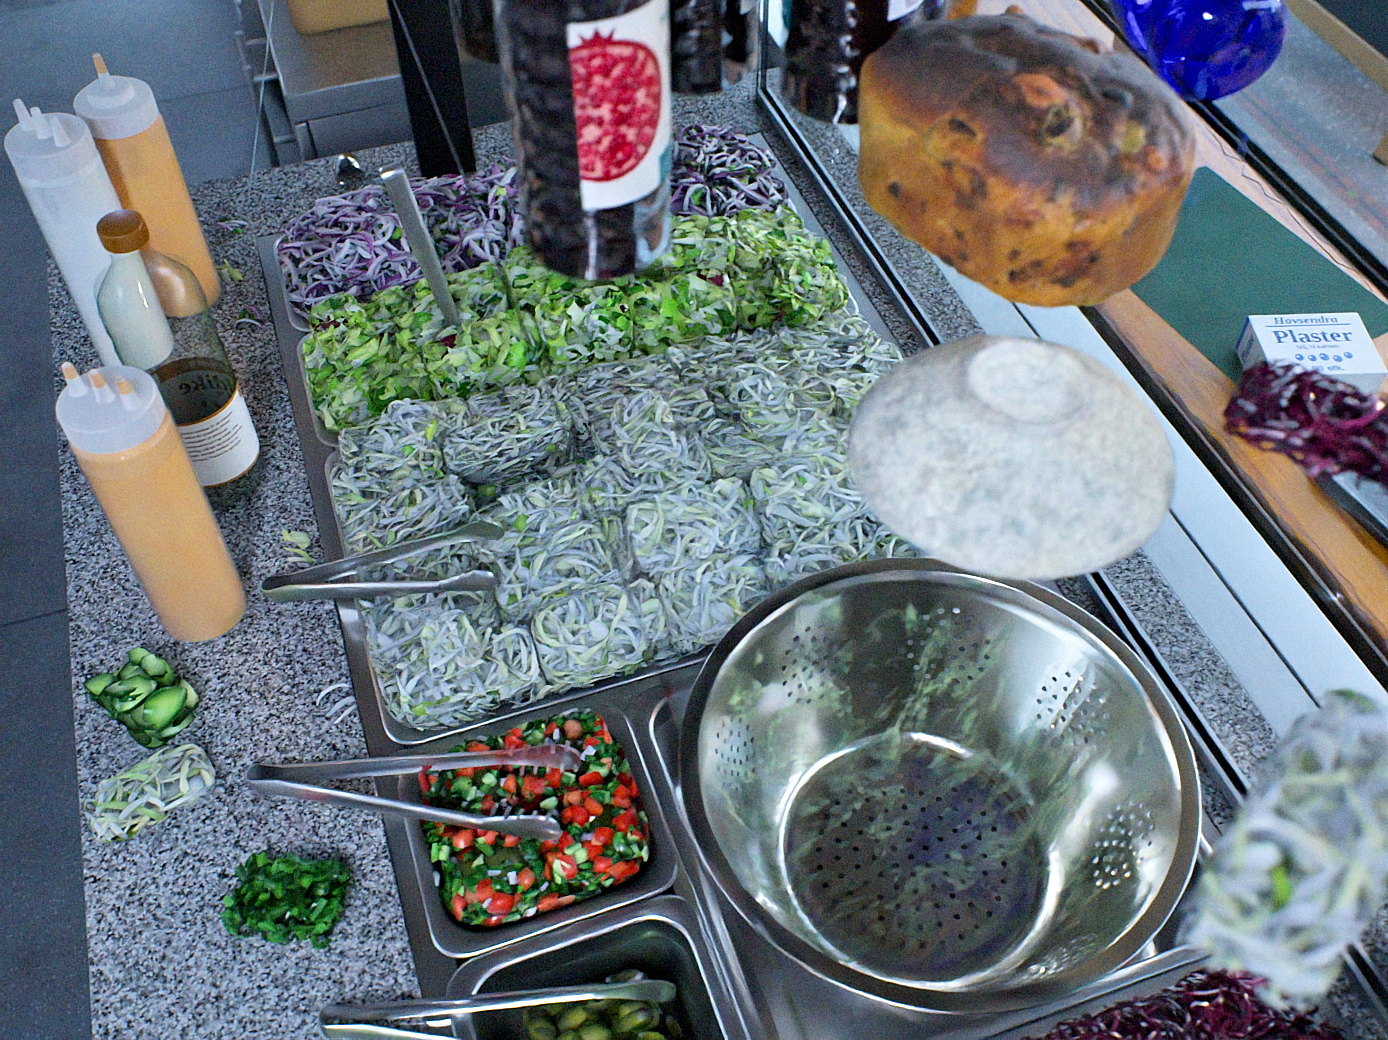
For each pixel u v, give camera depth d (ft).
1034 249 2.180
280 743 3.362
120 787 3.223
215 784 3.290
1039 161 2.125
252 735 3.378
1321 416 2.069
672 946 3.109
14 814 6.708
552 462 3.887
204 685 3.474
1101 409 1.960
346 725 3.395
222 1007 2.939
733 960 2.982
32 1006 6.092
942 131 2.201
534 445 3.795
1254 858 1.579
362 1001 2.945
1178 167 2.157
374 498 3.736
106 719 3.410
